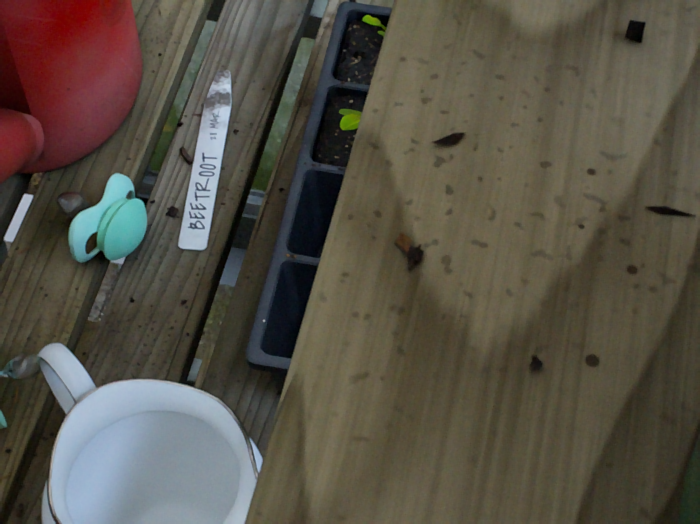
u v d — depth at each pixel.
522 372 0.150
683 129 0.172
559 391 0.149
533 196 0.165
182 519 0.586
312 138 0.664
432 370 0.150
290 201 0.641
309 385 0.149
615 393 0.149
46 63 0.650
